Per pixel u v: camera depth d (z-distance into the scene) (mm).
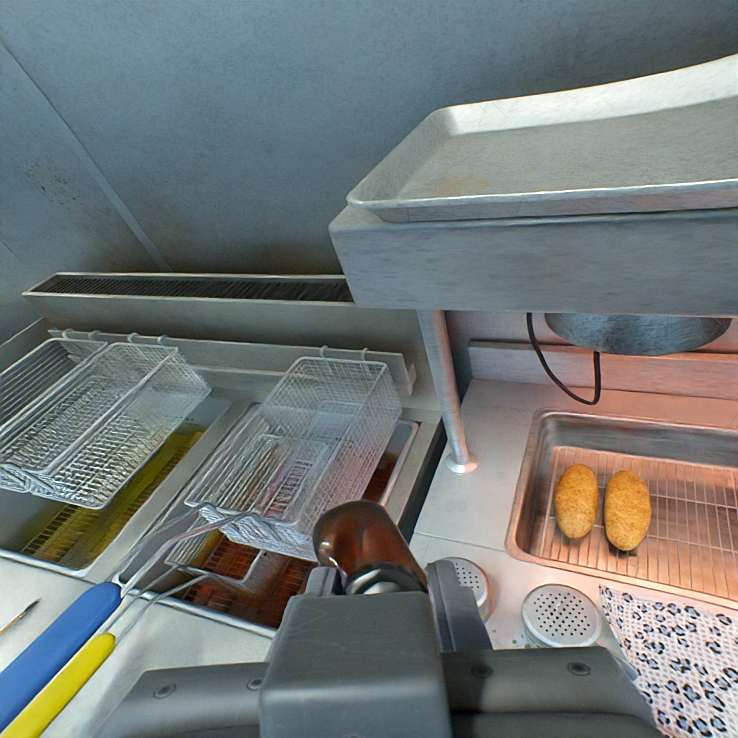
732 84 406
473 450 831
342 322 790
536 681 115
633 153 369
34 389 1071
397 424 917
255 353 881
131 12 637
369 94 619
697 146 355
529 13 516
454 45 553
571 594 548
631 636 582
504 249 347
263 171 755
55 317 1056
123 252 1013
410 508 802
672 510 783
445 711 90
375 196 368
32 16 687
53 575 800
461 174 403
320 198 763
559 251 336
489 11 524
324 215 787
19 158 888
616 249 323
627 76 532
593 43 520
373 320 763
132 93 717
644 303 350
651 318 412
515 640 602
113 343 970
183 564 900
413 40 560
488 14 525
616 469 857
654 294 342
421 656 96
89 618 420
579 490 790
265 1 578
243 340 917
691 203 285
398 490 798
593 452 890
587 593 628
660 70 522
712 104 407
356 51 585
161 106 719
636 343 421
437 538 722
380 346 810
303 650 101
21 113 809
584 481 803
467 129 481
